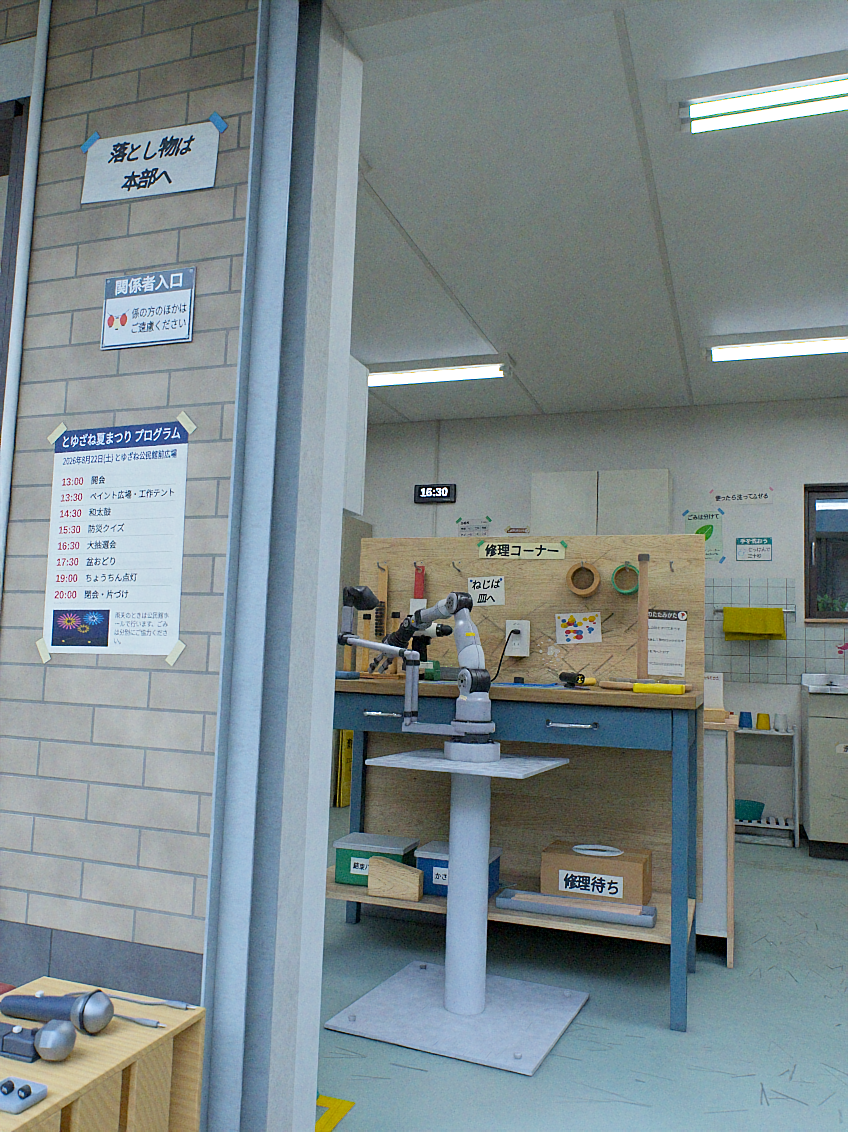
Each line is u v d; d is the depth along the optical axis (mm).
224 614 1411
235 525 1437
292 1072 1506
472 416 5849
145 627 1595
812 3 2119
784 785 5033
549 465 5682
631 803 2863
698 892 2769
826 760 4448
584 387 5148
